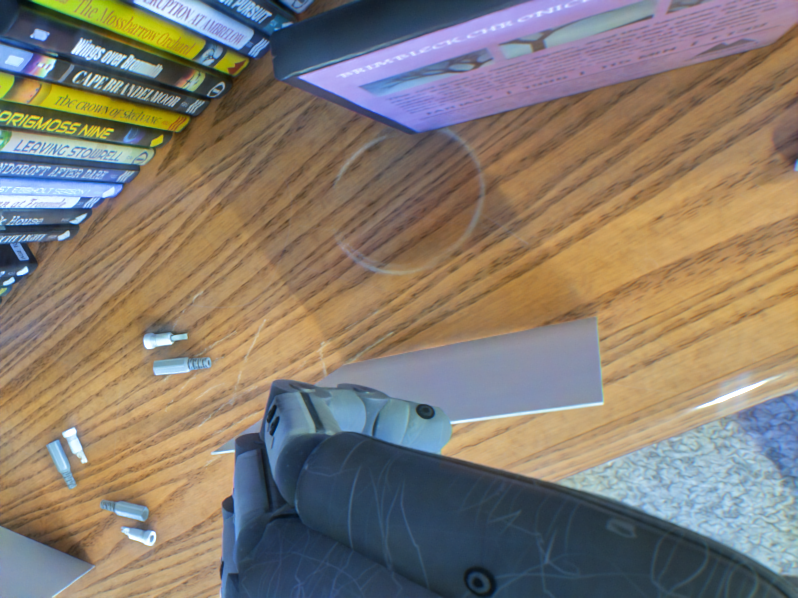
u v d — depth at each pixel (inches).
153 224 17.62
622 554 2.92
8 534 22.41
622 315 12.56
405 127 12.84
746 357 11.72
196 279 17.22
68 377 20.10
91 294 19.10
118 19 11.41
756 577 2.72
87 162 15.69
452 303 14.09
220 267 16.80
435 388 10.24
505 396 8.61
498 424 14.03
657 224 12.05
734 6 8.13
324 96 9.19
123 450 19.47
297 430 4.45
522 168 13.00
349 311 15.27
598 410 13.03
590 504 3.15
